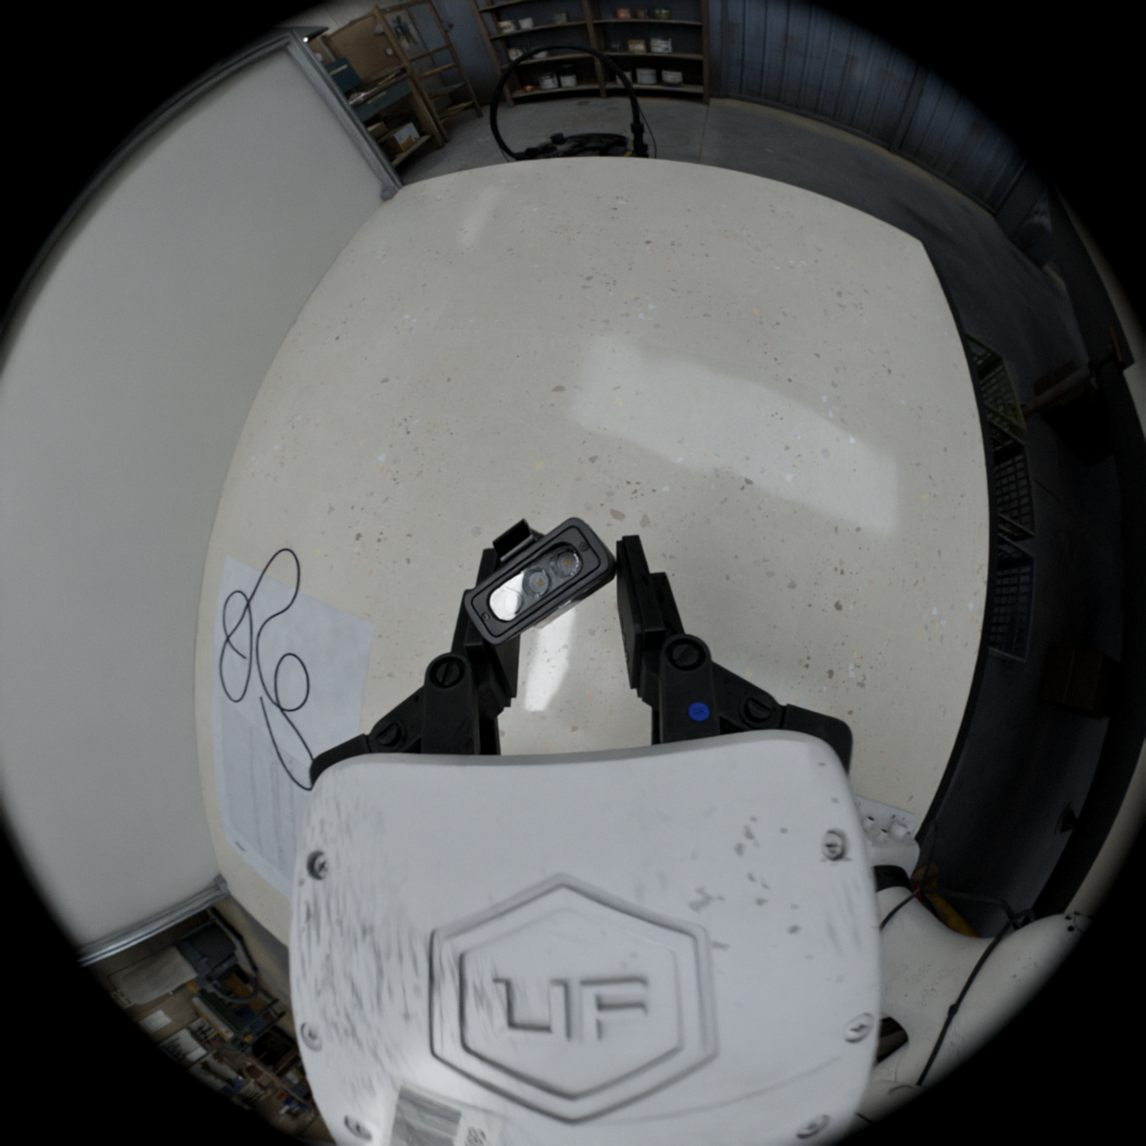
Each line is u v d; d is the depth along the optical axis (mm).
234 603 467
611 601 367
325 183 369
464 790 51
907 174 911
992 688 786
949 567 300
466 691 81
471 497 402
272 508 464
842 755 65
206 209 190
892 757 295
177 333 287
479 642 89
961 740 275
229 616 468
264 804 432
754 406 358
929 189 868
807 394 348
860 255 340
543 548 84
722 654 345
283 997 1225
